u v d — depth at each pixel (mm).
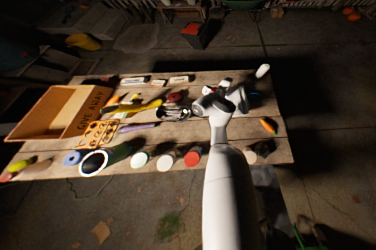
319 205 1018
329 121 1385
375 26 2350
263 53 1937
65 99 725
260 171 639
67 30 1775
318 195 1051
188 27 1551
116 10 2259
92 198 1025
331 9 2661
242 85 740
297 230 851
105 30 1948
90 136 582
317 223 963
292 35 2180
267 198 584
